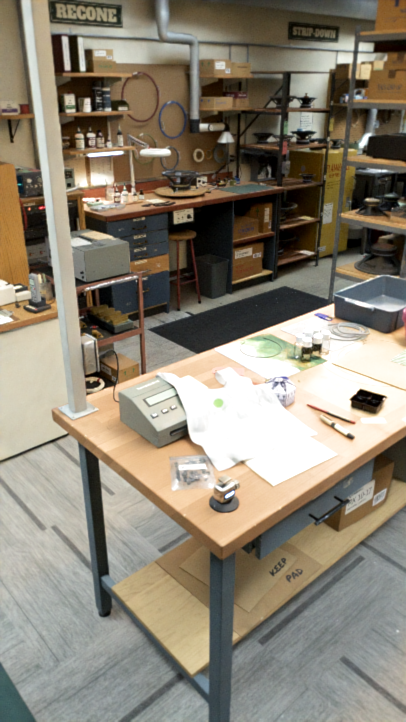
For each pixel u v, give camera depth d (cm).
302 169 599.8
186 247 554.6
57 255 149.4
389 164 364.2
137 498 267.0
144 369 340.5
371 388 184.7
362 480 167.2
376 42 371.8
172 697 180.3
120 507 261.3
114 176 478.9
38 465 290.1
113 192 458.3
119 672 188.0
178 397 162.1
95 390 327.6
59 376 295.9
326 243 627.3
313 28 575.4
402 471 242.1
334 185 603.4
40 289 290.8
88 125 448.9
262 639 199.2
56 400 299.6
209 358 204.9
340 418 167.4
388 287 261.8
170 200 461.7
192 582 193.7
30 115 394.3
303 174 572.2
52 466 289.3
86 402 171.1
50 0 401.2
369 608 211.0
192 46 470.8
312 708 177.2
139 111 474.6
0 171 286.5
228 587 138.4
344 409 172.8
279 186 529.3
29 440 296.5
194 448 154.3
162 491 138.0
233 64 494.7
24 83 409.0
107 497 267.6
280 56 560.1
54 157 139.8
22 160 426.0
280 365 199.3
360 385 186.5
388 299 259.9
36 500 265.7
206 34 496.1
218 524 127.6
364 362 200.9
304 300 510.6
